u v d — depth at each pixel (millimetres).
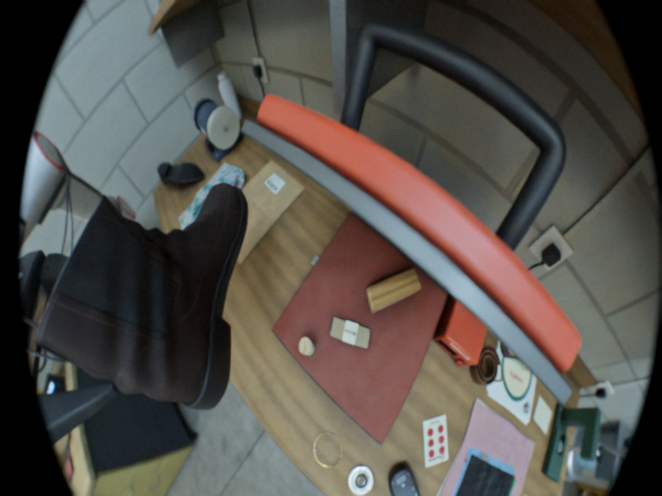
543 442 269
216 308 188
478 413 341
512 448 286
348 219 503
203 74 650
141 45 333
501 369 342
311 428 357
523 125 82
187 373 126
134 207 605
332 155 115
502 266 78
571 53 86
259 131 133
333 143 114
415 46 103
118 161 453
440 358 404
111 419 417
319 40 375
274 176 625
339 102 183
